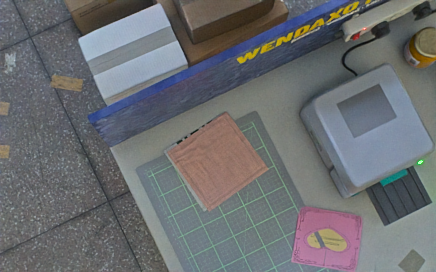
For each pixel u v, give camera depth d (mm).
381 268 1821
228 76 1733
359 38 1903
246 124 1866
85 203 2637
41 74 2702
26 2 2740
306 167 1855
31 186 2643
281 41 1654
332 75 1889
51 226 2624
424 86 1887
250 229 1829
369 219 1838
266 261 1818
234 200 1839
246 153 1853
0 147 2662
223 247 1822
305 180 1850
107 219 2629
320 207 1841
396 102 1711
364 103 1710
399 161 1692
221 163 1849
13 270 2601
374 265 1822
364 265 1821
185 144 1855
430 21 1911
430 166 1858
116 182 2648
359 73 1890
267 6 2395
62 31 2725
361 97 1712
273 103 1877
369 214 1839
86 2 2431
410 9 1790
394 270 1820
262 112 1874
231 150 1854
